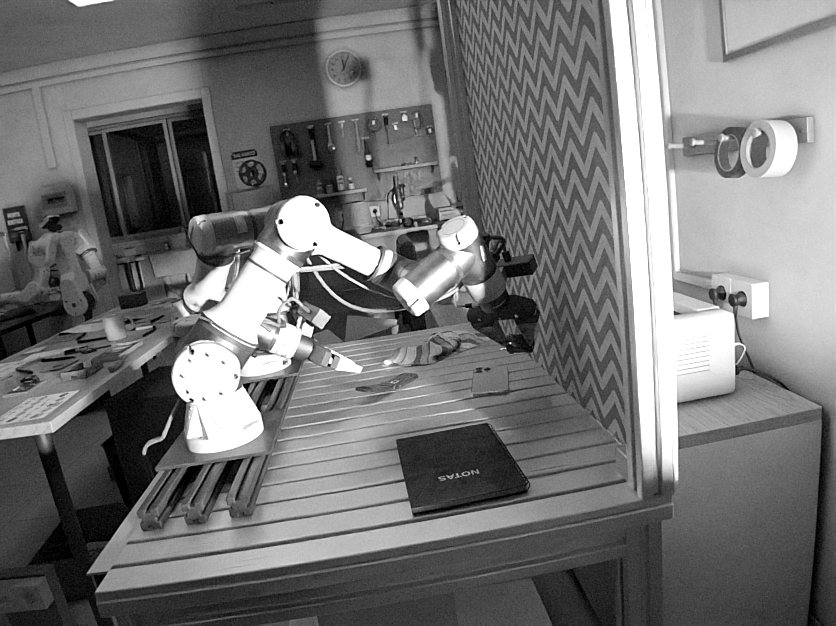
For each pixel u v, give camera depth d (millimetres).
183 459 871
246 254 4096
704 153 1422
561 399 995
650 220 595
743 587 1175
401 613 1143
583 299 871
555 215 939
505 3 1012
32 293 3452
